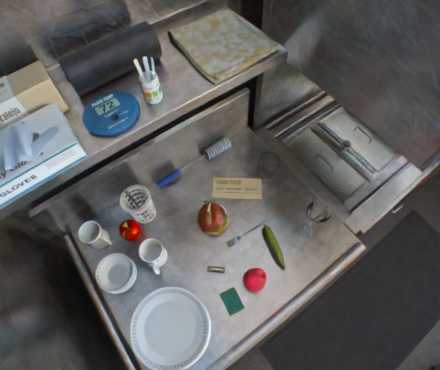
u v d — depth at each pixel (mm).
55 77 664
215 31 740
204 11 785
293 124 1335
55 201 915
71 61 581
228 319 940
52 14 573
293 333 1671
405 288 1775
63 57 589
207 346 902
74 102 642
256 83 1208
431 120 598
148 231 1093
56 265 1022
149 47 640
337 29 672
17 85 547
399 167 1209
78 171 578
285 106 1311
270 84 1107
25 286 738
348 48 677
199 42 715
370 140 1389
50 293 849
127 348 883
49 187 559
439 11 470
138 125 604
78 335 849
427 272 1816
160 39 746
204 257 1042
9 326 579
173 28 767
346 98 773
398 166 1212
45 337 680
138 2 668
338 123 1470
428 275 1808
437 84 546
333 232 1077
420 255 1874
